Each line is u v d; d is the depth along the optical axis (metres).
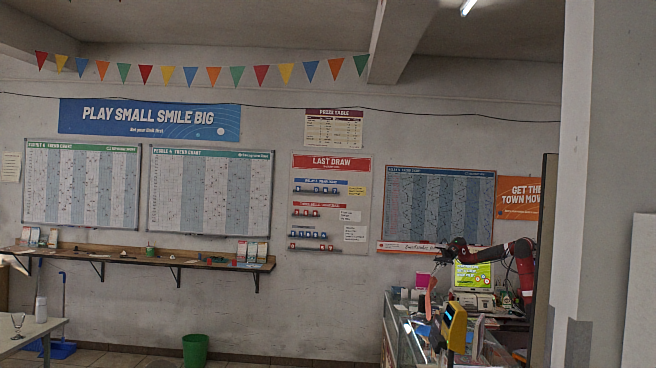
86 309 4.678
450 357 2.125
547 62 4.501
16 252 4.307
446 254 3.140
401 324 3.225
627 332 0.822
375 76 4.187
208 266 4.268
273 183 4.600
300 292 4.608
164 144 4.626
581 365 0.851
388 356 3.891
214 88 4.603
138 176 4.619
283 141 4.590
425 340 2.822
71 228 4.669
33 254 4.318
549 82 4.504
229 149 4.588
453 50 4.313
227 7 3.479
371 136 4.564
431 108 4.542
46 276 4.685
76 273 4.675
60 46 4.306
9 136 4.675
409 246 4.509
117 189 4.631
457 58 4.527
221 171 4.597
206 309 4.640
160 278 4.649
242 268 4.259
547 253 0.995
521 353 3.080
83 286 4.675
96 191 4.638
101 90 4.638
